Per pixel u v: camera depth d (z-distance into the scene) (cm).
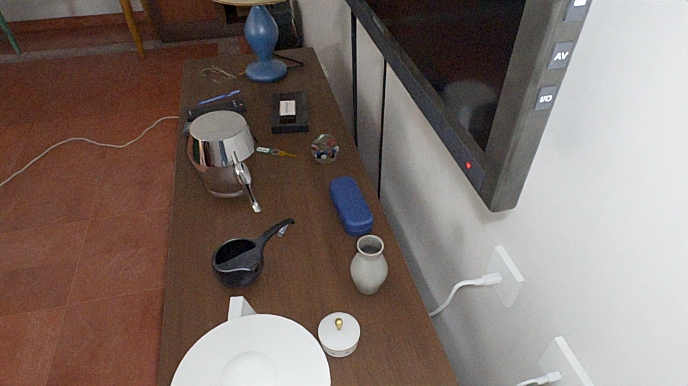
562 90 49.2
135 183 187.5
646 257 41.6
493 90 38.3
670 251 39.0
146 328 136.5
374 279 77.1
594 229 47.8
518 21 33.3
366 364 71.7
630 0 38.9
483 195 43.3
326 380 46.7
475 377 86.6
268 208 98.8
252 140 93.1
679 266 38.3
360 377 70.1
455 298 90.3
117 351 130.9
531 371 65.5
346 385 69.1
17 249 160.4
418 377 70.1
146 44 292.1
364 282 77.5
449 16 44.1
